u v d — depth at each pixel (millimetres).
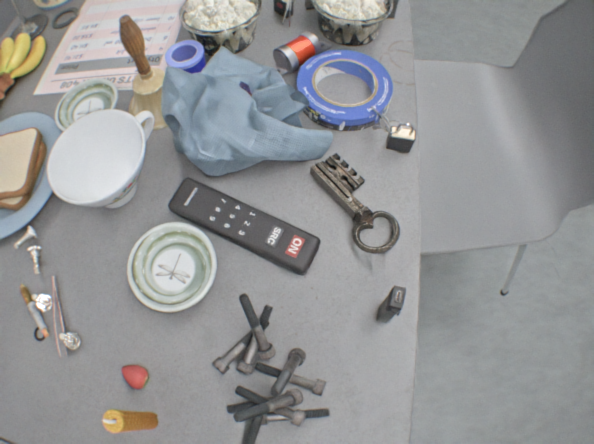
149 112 467
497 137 886
